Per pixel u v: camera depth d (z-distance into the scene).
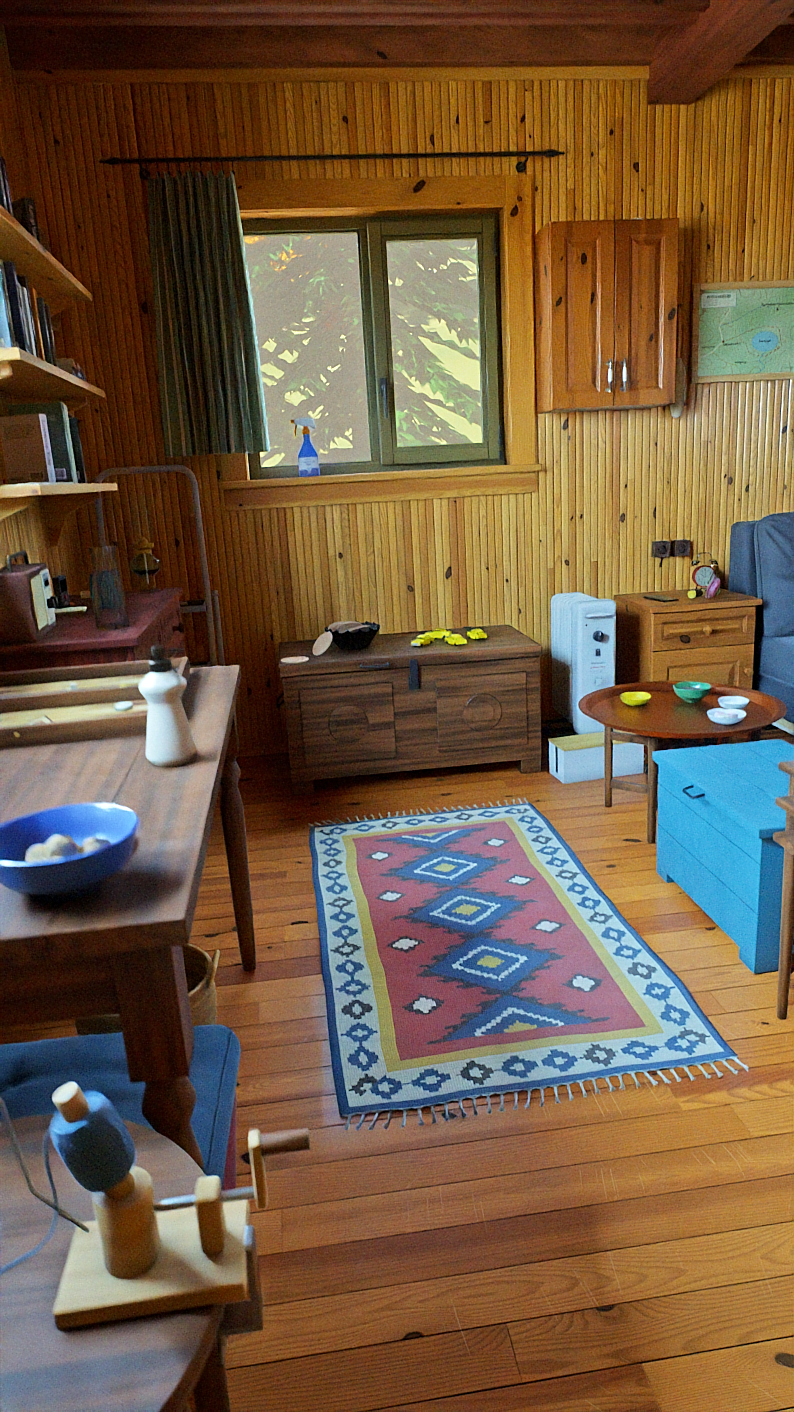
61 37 3.001
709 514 3.772
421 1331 1.204
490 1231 1.355
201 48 3.061
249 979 2.079
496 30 3.163
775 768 2.230
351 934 2.245
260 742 3.771
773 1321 1.190
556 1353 1.164
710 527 3.787
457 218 3.434
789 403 3.700
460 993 1.967
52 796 1.196
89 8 2.638
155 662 1.270
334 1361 1.170
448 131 3.278
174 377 3.246
